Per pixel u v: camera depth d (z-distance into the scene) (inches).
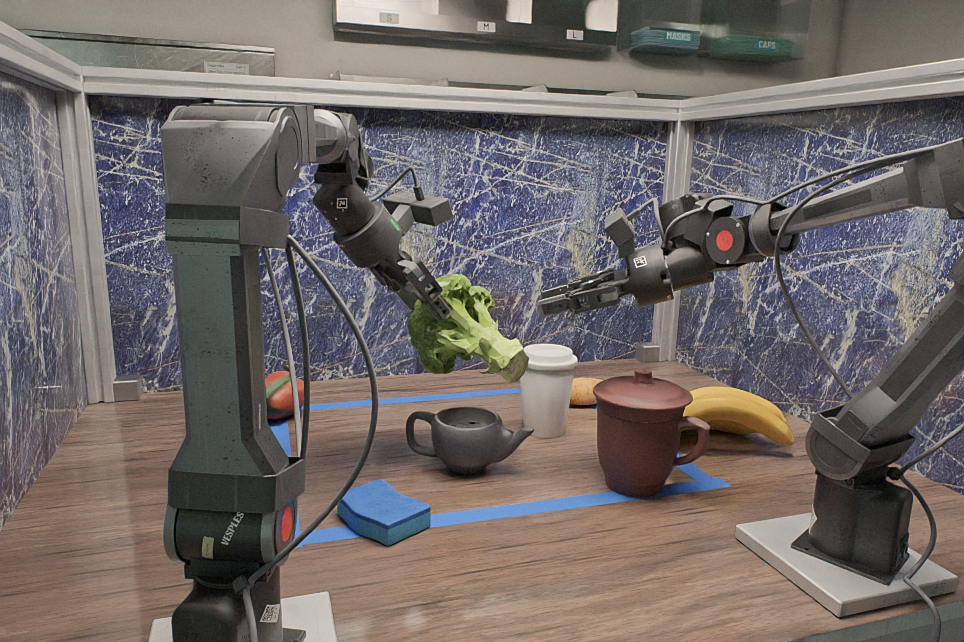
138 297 47.42
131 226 46.35
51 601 25.61
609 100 53.27
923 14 77.90
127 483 35.13
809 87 42.34
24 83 36.52
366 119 49.54
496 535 30.88
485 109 50.45
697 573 28.27
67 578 27.04
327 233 50.40
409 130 50.63
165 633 22.99
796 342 46.47
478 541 30.35
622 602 26.27
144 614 24.99
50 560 28.23
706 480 36.83
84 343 45.57
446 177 52.22
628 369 57.29
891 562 26.86
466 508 33.28
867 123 40.30
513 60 75.88
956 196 22.59
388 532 29.60
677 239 34.21
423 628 24.55
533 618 25.22
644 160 56.99
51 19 61.70
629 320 59.81
